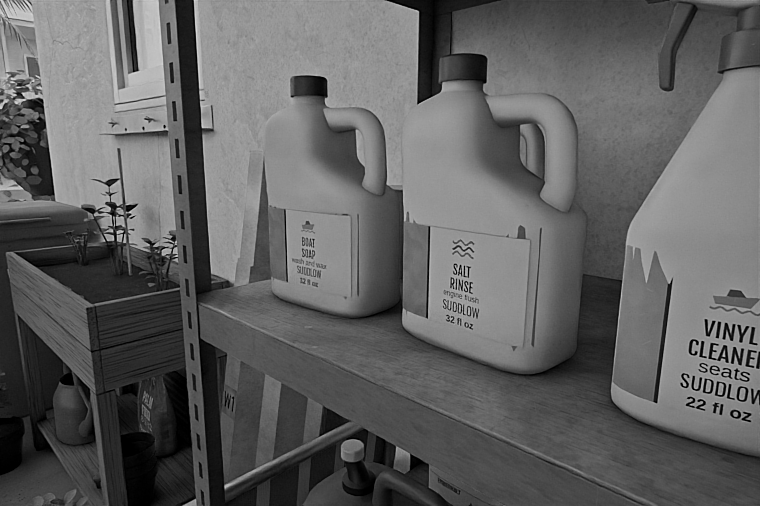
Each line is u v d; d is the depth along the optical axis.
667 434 0.296
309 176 0.496
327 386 0.403
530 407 0.327
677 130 0.598
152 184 1.705
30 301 1.573
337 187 0.480
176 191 0.542
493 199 0.363
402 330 0.467
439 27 0.807
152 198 1.722
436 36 0.813
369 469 0.698
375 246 0.490
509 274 0.361
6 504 1.595
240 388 1.152
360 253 0.482
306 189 0.501
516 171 0.400
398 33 0.873
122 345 1.215
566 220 0.358
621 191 0.651
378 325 0.480
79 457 1.647
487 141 0.388
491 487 0.301
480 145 0.385
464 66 0.399
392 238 0.509
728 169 0.259
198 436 0.592
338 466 0.845
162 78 1.585
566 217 0.360
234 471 1.169
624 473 0.260
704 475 0.259
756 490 0.247
